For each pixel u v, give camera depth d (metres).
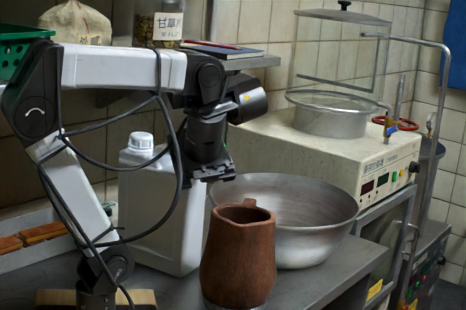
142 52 0.797
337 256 1.244
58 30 0.997
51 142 0.757
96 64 0.764
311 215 1.357
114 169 0.837
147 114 1.443
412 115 2.838
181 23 1.149
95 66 0.764
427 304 2.171
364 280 1.345
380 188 1.482
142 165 0.877
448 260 2.840
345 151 1.409
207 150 0.923
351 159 1.363
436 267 2.113
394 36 1.675
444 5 2.621
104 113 1.334
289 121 1.657
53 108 0.732
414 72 2.761
